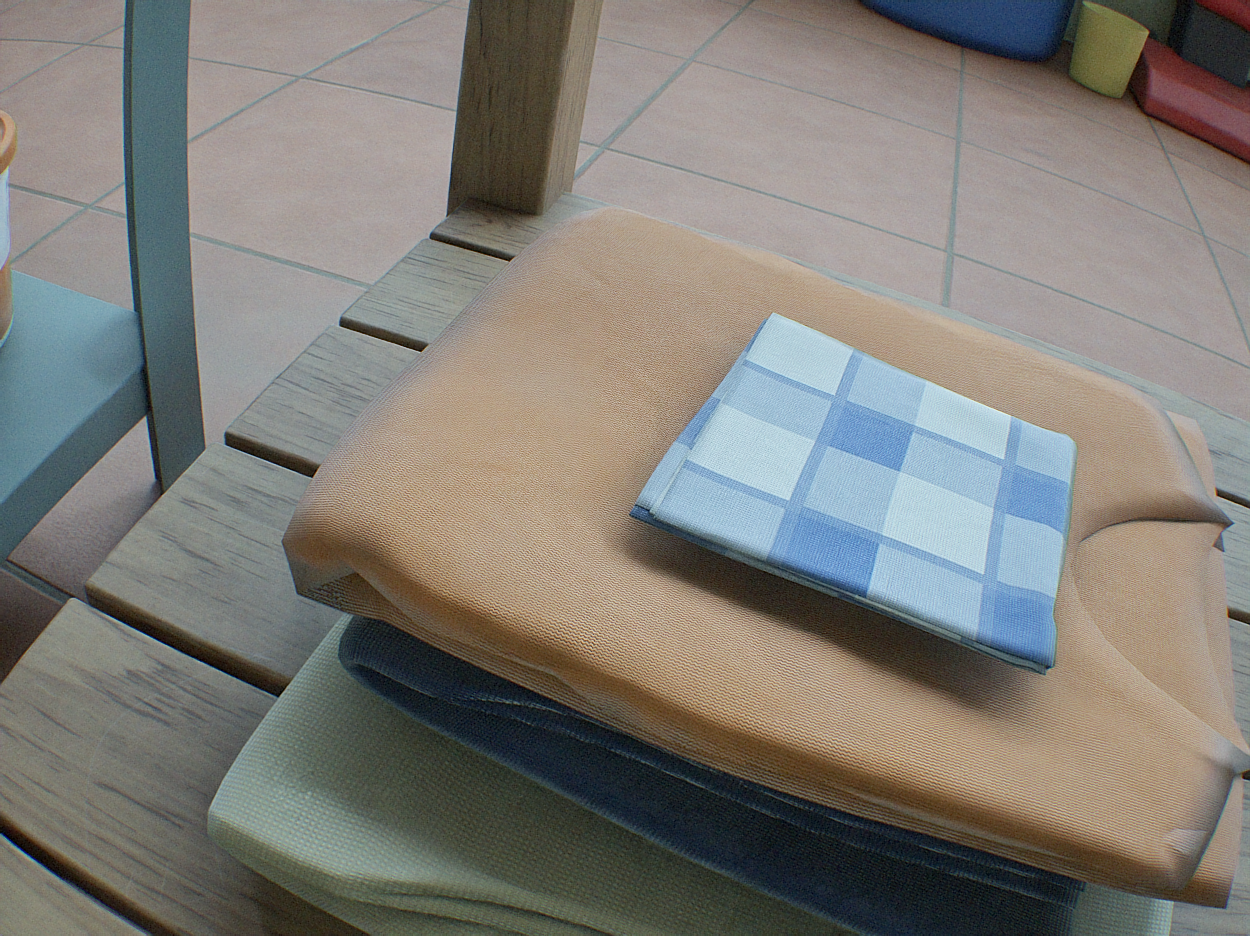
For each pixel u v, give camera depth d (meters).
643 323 0.306
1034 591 0.232
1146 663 0.239
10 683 0.227
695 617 0.220
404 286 0.394
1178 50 1.483
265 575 0.274
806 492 0.248
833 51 1.251
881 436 0.271
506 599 0.211
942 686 0.219
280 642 0.258
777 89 1.086
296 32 1.024
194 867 0.204
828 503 0.247
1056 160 1.101
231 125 0.821
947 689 0.219
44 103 0.831
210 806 0.201
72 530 0.458
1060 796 0.197
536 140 0.433
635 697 0.202
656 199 0.819
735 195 0.851
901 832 0.208
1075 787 0.200
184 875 0.202
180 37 0.342
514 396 0.272
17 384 0.380
